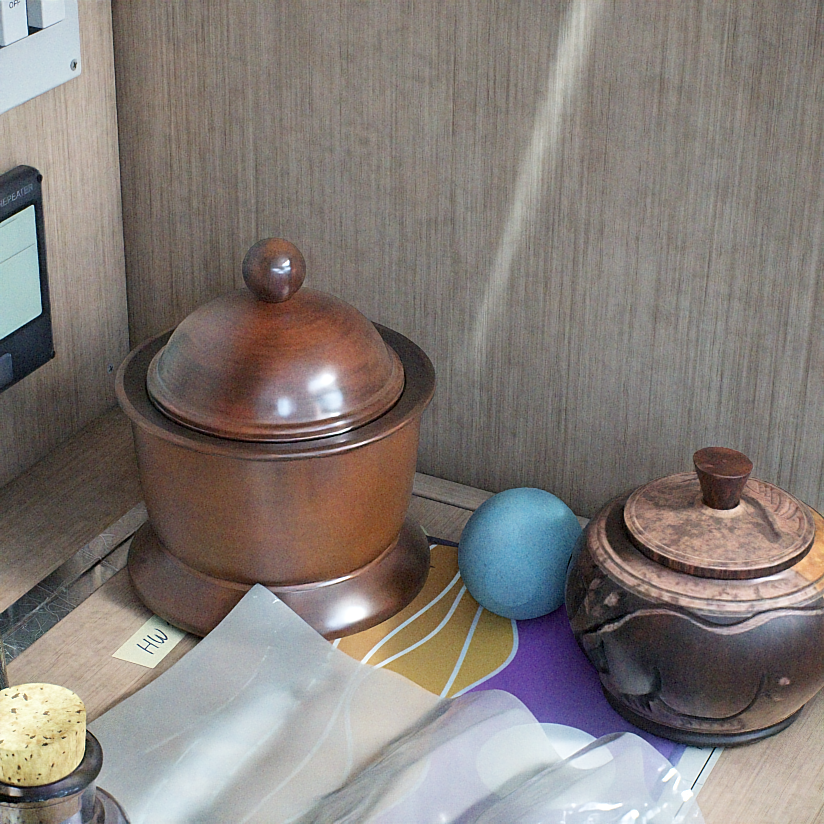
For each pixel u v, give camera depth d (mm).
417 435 987
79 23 1067
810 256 966
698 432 1034
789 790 890
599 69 976
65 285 1111
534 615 975
